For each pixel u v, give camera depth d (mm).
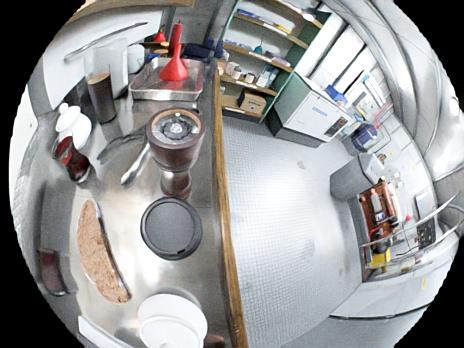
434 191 901
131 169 206
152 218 116
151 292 141
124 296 108
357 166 1493
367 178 1353
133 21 215
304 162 1933
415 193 1502
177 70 376
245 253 1068
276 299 920
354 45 987
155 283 152
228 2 711
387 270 1079
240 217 1212
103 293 90
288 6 576
